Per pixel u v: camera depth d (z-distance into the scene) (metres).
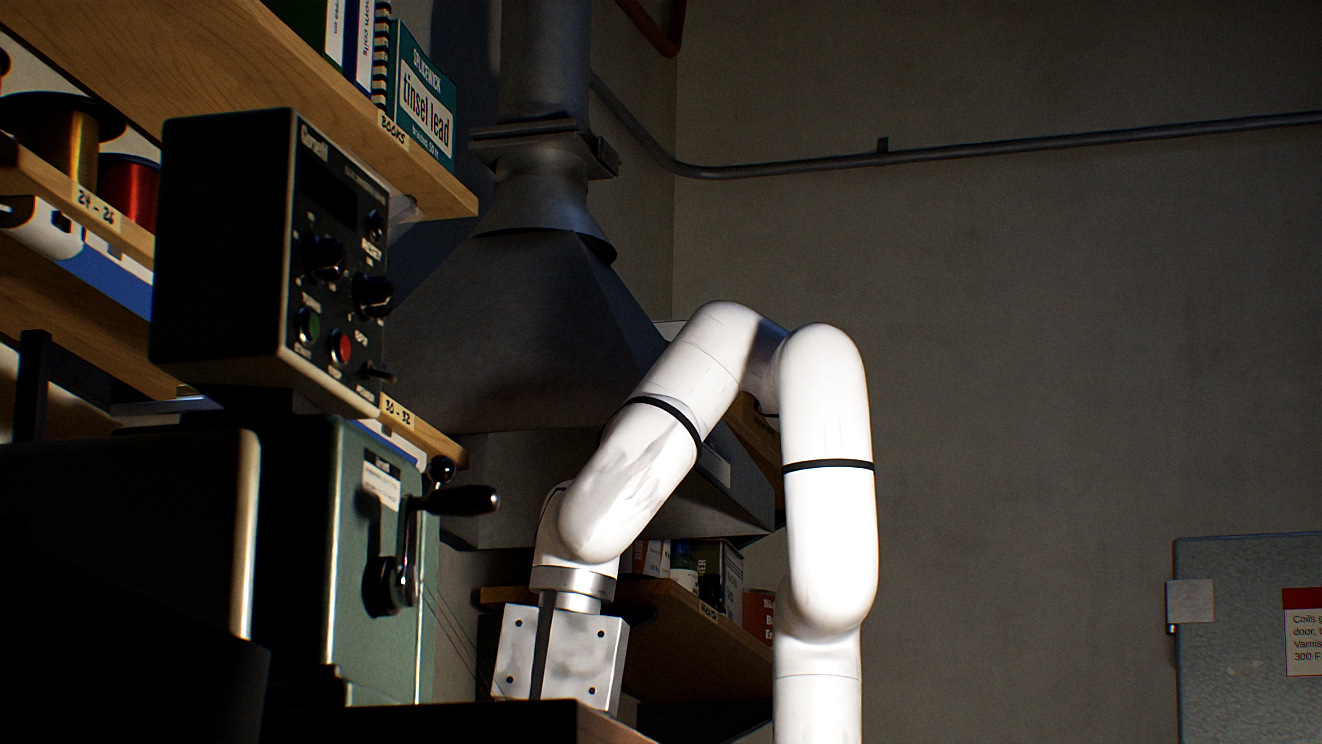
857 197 4.411
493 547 3.503
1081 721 4.106
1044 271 4.292
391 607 2.017
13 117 2.358
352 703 1.914
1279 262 4.191
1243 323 4.184
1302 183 4.211
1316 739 3.377
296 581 1.961
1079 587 4.156
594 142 3.309
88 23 2.585
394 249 3.455
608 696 2.715
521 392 3.014
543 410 3.002
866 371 4.335
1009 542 4.203
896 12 4.470
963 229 4.347
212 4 2.539
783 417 2.695
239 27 2.584
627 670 3.944
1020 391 4.256
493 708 1.787
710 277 4.449
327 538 1.966
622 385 2.983
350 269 2.044
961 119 4.393
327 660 1.947
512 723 1.781
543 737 1.773
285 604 1.959
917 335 4.326
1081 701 4.114
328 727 1.817
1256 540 3.456
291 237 1.957
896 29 4.463
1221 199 4.240
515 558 3.762
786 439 2.687
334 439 1.984
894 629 4.221
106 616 1.483
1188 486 4.147
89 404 2.748
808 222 4.424
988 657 4.169
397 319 3.174
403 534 2.020
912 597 4.225
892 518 4.265
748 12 4.545
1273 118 4.225
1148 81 4.320
